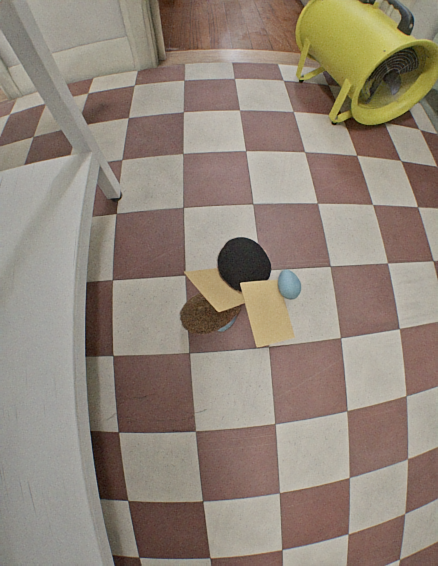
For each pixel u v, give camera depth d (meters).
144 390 0.626
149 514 0.542
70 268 0.457
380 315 0.701
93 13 0.624
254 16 1.069
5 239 0.464
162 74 0.899
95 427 0.594
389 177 0.823
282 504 0.565
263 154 0.810
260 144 0.820
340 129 0.863
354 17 0.554
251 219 0.750
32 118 0.830
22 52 0.259
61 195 0.493
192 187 0.767
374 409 0.636
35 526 0.326
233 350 0.664
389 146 0.862
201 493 0.567
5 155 0.783
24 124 0.822
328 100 0.902
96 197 0.748
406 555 0.509
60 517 0.339
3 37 0.582
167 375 0.639
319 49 0.707
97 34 0.712
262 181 0.784
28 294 0.440
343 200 0.784
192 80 0.892
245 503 0.564
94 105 0.847
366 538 0.534
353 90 0.682
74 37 0.696
